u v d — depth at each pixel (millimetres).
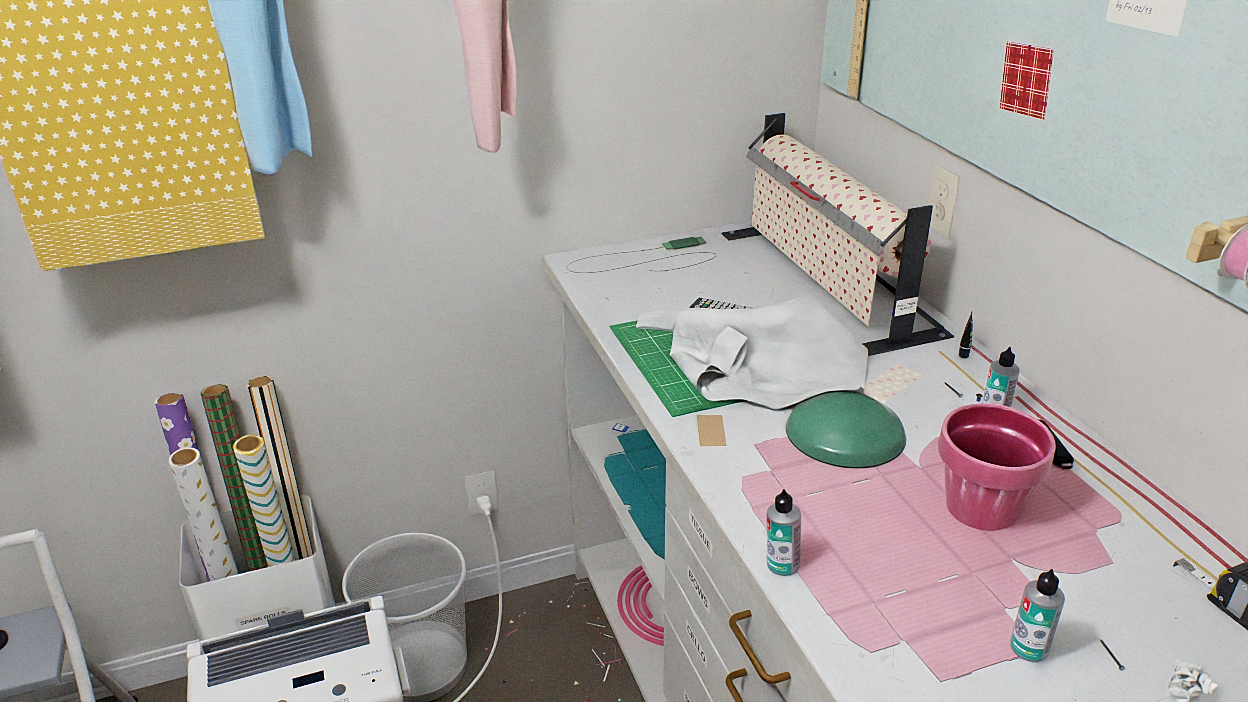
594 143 1949
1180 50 1207
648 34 1876
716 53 1943
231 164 1532
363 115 1770
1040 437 1292
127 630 2145
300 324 1928
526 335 2117
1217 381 1271
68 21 1365
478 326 2066
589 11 1815
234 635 1694
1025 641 1106
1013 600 1196
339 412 2055
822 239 1797
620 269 1969
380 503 2206
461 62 1782
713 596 1447
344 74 1724
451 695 2189
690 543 1502
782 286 1898
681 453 1456
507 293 2050
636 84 1918
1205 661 1116
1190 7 1183
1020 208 1556
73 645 1752
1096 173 1370
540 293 2077
